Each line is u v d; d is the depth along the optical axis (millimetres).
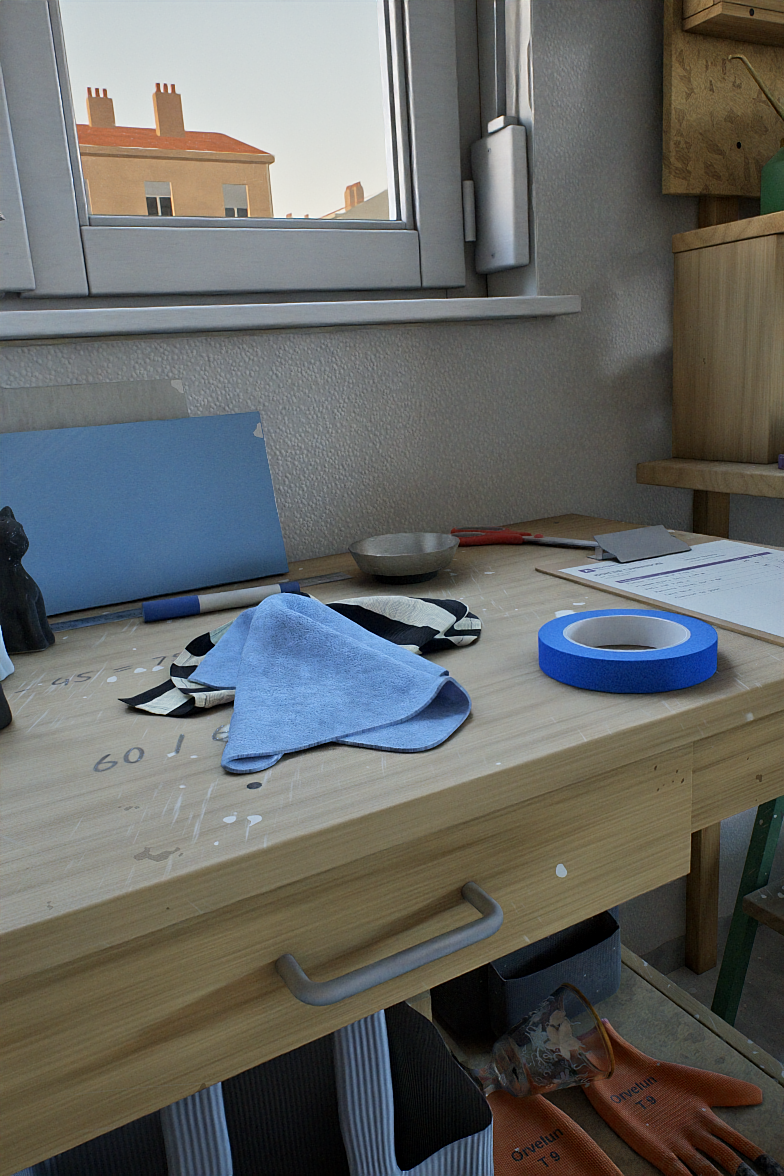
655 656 528
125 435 840
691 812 595
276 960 432
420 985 480
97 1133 403
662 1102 872
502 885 496
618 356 1161
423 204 1075
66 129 884
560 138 1056
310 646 573
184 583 858
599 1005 1014
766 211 1077
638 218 1135
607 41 1063
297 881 430
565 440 1144
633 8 1072
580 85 1056
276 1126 731
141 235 926
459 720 499
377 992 467
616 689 531
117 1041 399
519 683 560
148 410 864
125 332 832
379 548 900
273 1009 437
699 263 1075
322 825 401
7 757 501
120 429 838
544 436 1126
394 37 1032
